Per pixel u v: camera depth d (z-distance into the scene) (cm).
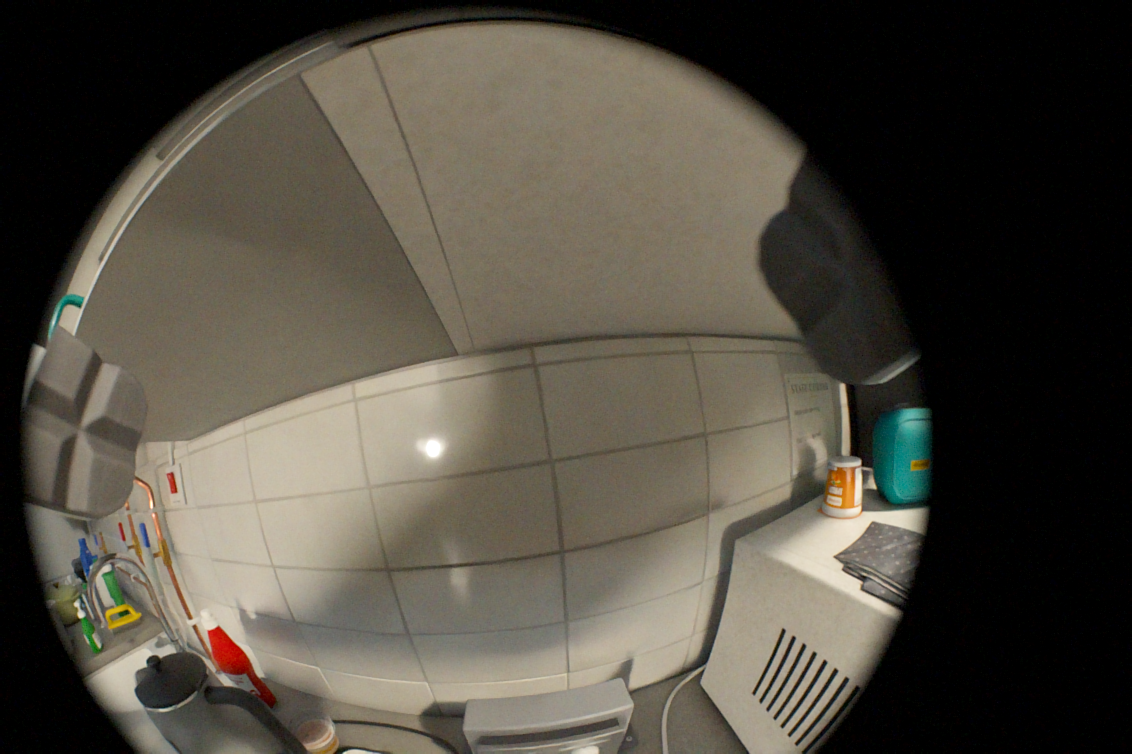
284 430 30.4
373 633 31.1
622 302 18.2
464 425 28.3
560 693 23.0
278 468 30.7
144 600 42.5
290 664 33.5
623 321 22.4
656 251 10.9
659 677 27.8
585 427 27.2
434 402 28.5
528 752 16.9
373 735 25.4
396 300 14.9
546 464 27.8
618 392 26.7
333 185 5.5
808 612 9.1
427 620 30.0
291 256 8.3
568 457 27.8
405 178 6.1
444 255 11.4
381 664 31.3
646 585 27.5
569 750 16.4
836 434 22.1
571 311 19.9
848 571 6.7
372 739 24.5
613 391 26.7
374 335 19.2
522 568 28.6
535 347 27.2
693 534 26.6
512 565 28.7
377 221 8.0
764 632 13.9
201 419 25.3
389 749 22.9
